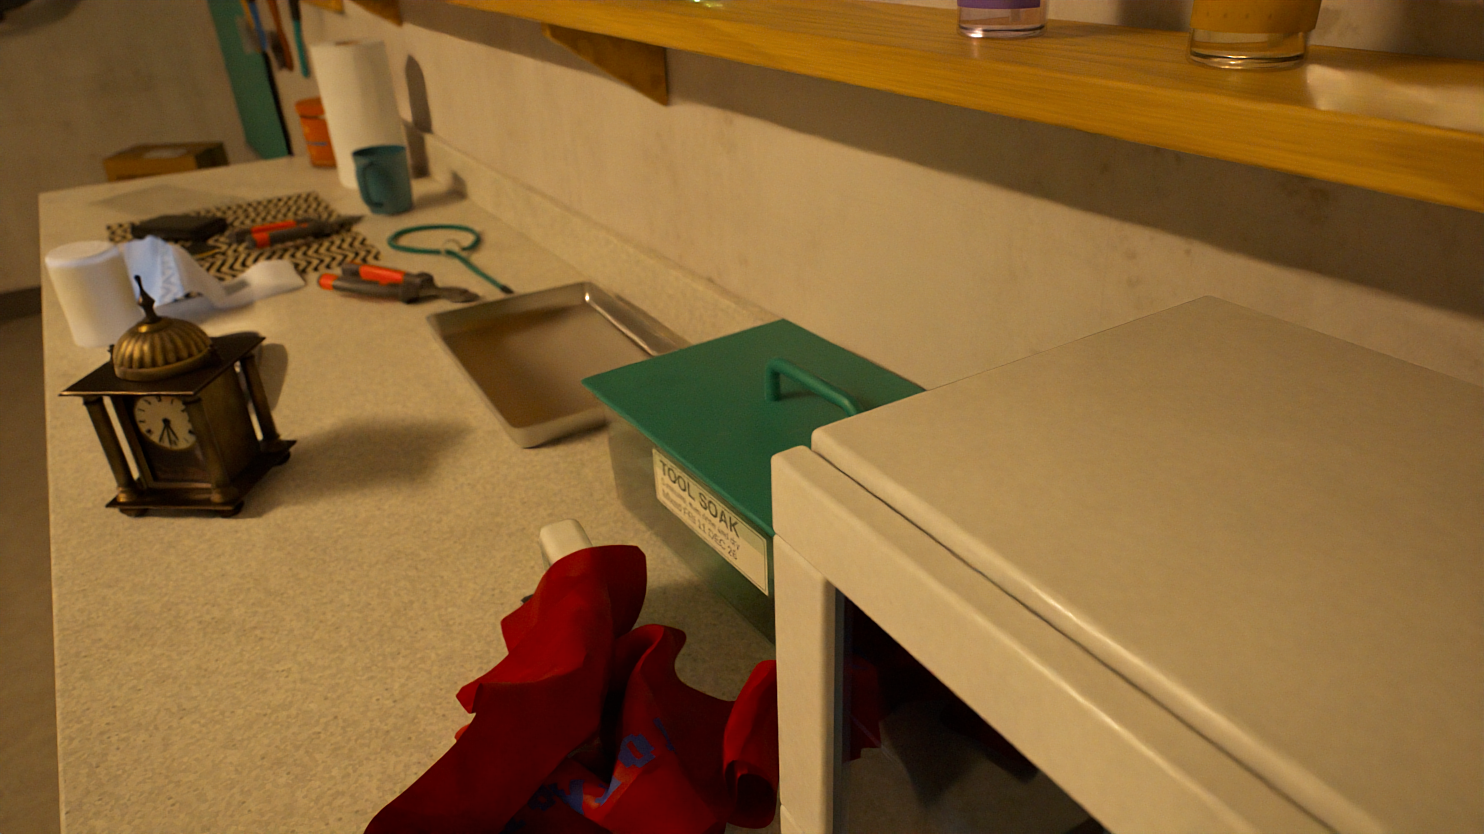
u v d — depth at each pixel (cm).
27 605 206.5
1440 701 22.8
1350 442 33.4
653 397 65.9
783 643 38.1
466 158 145.4
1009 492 31.2
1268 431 34.2
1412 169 28.7
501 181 134.7
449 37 141.4
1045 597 26.8
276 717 54.9
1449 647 24.4
